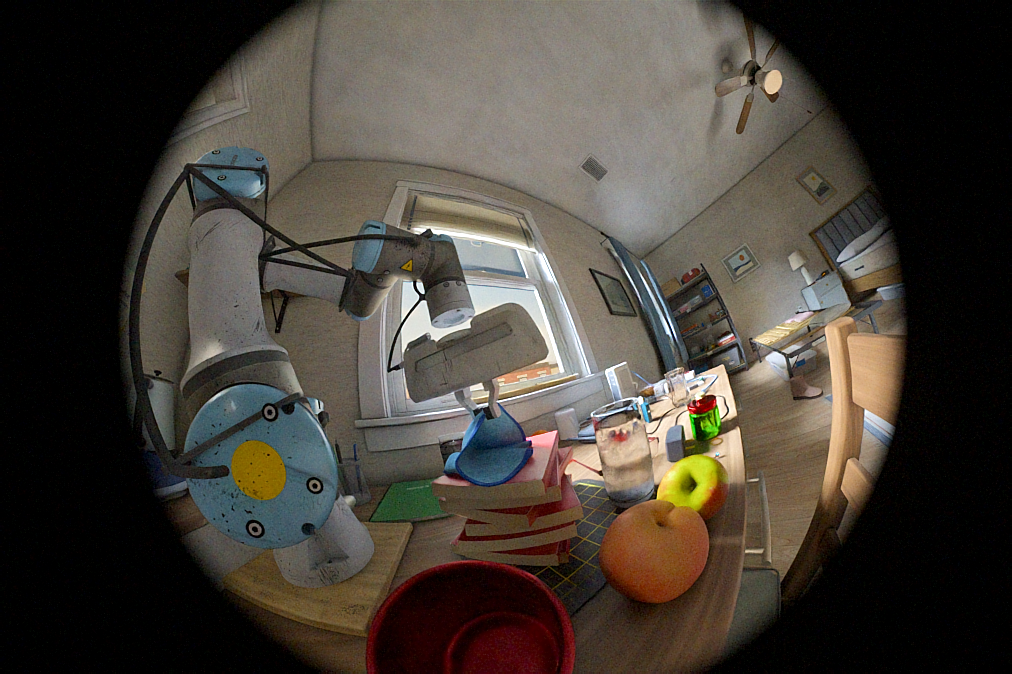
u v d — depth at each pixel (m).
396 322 0.633
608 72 0.406
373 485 0.309
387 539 0.109
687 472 0.089
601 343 1.060
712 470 0.071
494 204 1.173
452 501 0.129
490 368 0.208
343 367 0.408
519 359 0.203
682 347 1.996
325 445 0.056
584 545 0.099
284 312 0.326
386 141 0.733
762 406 0.577
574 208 1.883
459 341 0.221
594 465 0.295
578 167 1.347
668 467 0.171
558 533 0.100
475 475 0.139
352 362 0.429
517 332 0.208
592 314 1.142
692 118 0.531
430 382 0.222
